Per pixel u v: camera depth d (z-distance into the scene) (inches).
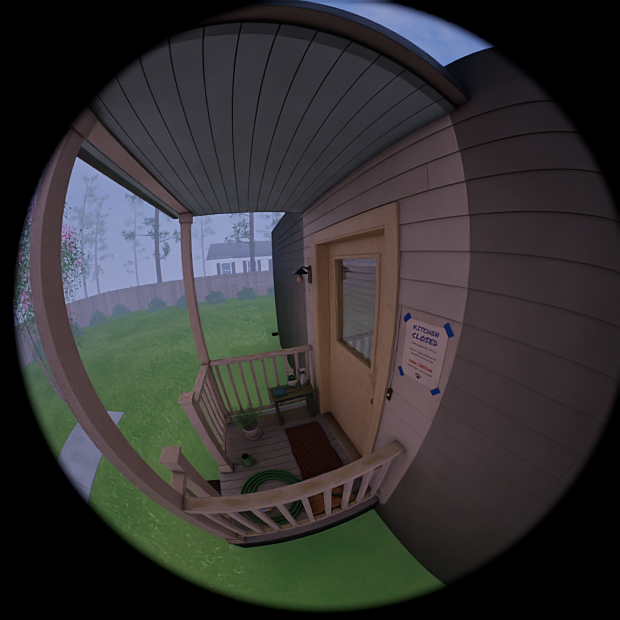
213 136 18.21
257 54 5.77
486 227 14.73
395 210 27.13
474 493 12.46
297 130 20.95
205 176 30.51
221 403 69.08
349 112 16.74
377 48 5.50
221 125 16.23
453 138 14.09
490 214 13.86
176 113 10.31
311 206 63.47
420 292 26.00
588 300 4.71
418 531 19.35
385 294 33.49
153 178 22.59
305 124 19.54
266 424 74.15
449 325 21.72
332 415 80.95
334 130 21.28
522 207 9.95
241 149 23.98
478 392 16.88
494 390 14.82
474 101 8.38
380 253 39.79
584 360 4.68
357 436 58.93
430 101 11.52
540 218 8.49
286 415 81.02
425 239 23.48
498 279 14.53
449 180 17.24
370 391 49.44
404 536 22.90
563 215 5.90
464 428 18.05
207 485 25.42
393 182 26.63
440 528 14.46
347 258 53.09
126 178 17.93
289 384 78.31
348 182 38.93
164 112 9.02
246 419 68.76
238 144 22.25
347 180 39.20
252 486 41.71
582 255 4.85
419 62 6.05
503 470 10.05
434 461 21.90
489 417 14.76
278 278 150.81
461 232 17.97
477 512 9.92
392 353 33.34
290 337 129.04
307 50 6.18
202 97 9.63
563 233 6.45
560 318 7.92
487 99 6.70
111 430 8.90
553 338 8.57
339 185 43.04
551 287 8.75
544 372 9.14
